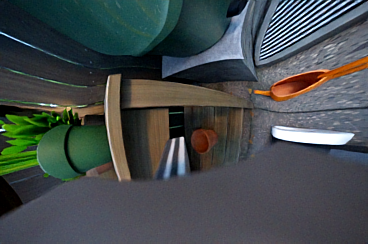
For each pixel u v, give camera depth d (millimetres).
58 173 122
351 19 331
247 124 706
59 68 383
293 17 382
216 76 641
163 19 168
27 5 182
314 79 357
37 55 364
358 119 351
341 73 332
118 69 573
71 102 409
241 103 438
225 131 607
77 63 409
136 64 655
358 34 350
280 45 394
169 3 153
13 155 130
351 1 339
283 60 415
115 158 128
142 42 230
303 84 386
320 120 377
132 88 144
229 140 593
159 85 173
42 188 411
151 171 213
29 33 361
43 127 236
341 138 296
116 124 125
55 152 116
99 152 171
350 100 352
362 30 348
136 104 153
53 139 119
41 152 112
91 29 176
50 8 168
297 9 381
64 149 121
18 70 352
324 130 340
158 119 209
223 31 256
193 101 230
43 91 370
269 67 454
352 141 361
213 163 703
